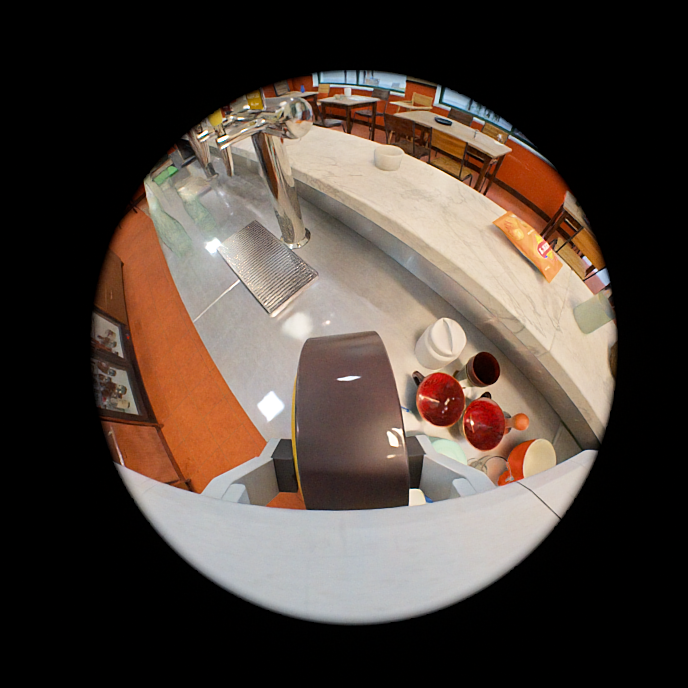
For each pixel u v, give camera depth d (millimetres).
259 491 65
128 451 772
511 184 2190
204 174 896
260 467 66
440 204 411
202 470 1153
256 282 572
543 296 328
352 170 462
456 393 403
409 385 472
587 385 263
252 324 529
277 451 77
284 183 430
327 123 2124
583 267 1236
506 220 355
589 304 269
